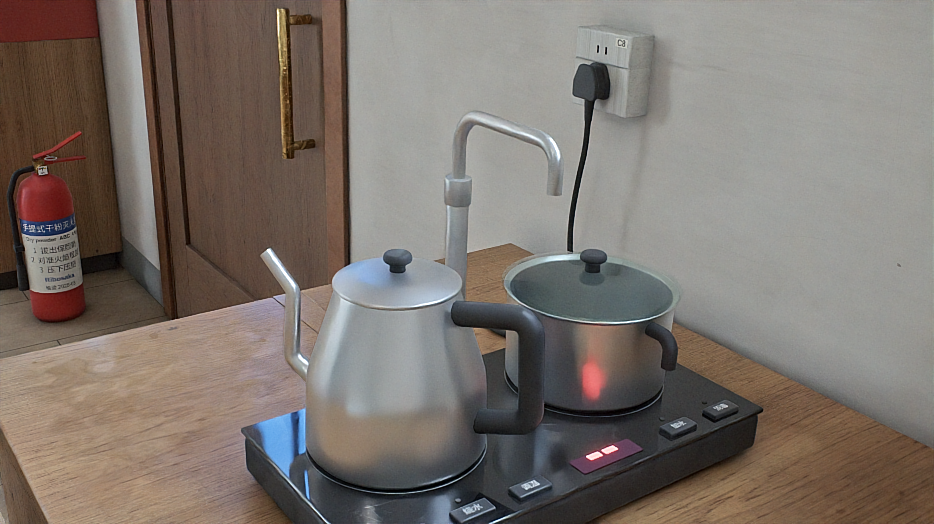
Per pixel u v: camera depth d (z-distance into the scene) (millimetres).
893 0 808
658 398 802
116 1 2521
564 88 1163
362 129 1587
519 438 737
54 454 777
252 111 1969
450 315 660
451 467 675
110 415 834
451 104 1364
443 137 1397
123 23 2509
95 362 924
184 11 2172
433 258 1483
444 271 688
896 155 832
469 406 673
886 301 867
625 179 1108
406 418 647
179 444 796
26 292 2771
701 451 760
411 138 1468
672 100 1027
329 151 1672
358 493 665
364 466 661
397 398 645
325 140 1676
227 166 2140
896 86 820
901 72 814
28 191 2464
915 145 817
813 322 935
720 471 784
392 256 666
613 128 1108
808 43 881
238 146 2066
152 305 2715
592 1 1096
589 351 748
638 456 719
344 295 652
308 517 662
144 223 2701
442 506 654
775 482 772
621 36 1024
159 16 2276
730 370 949
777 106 921
